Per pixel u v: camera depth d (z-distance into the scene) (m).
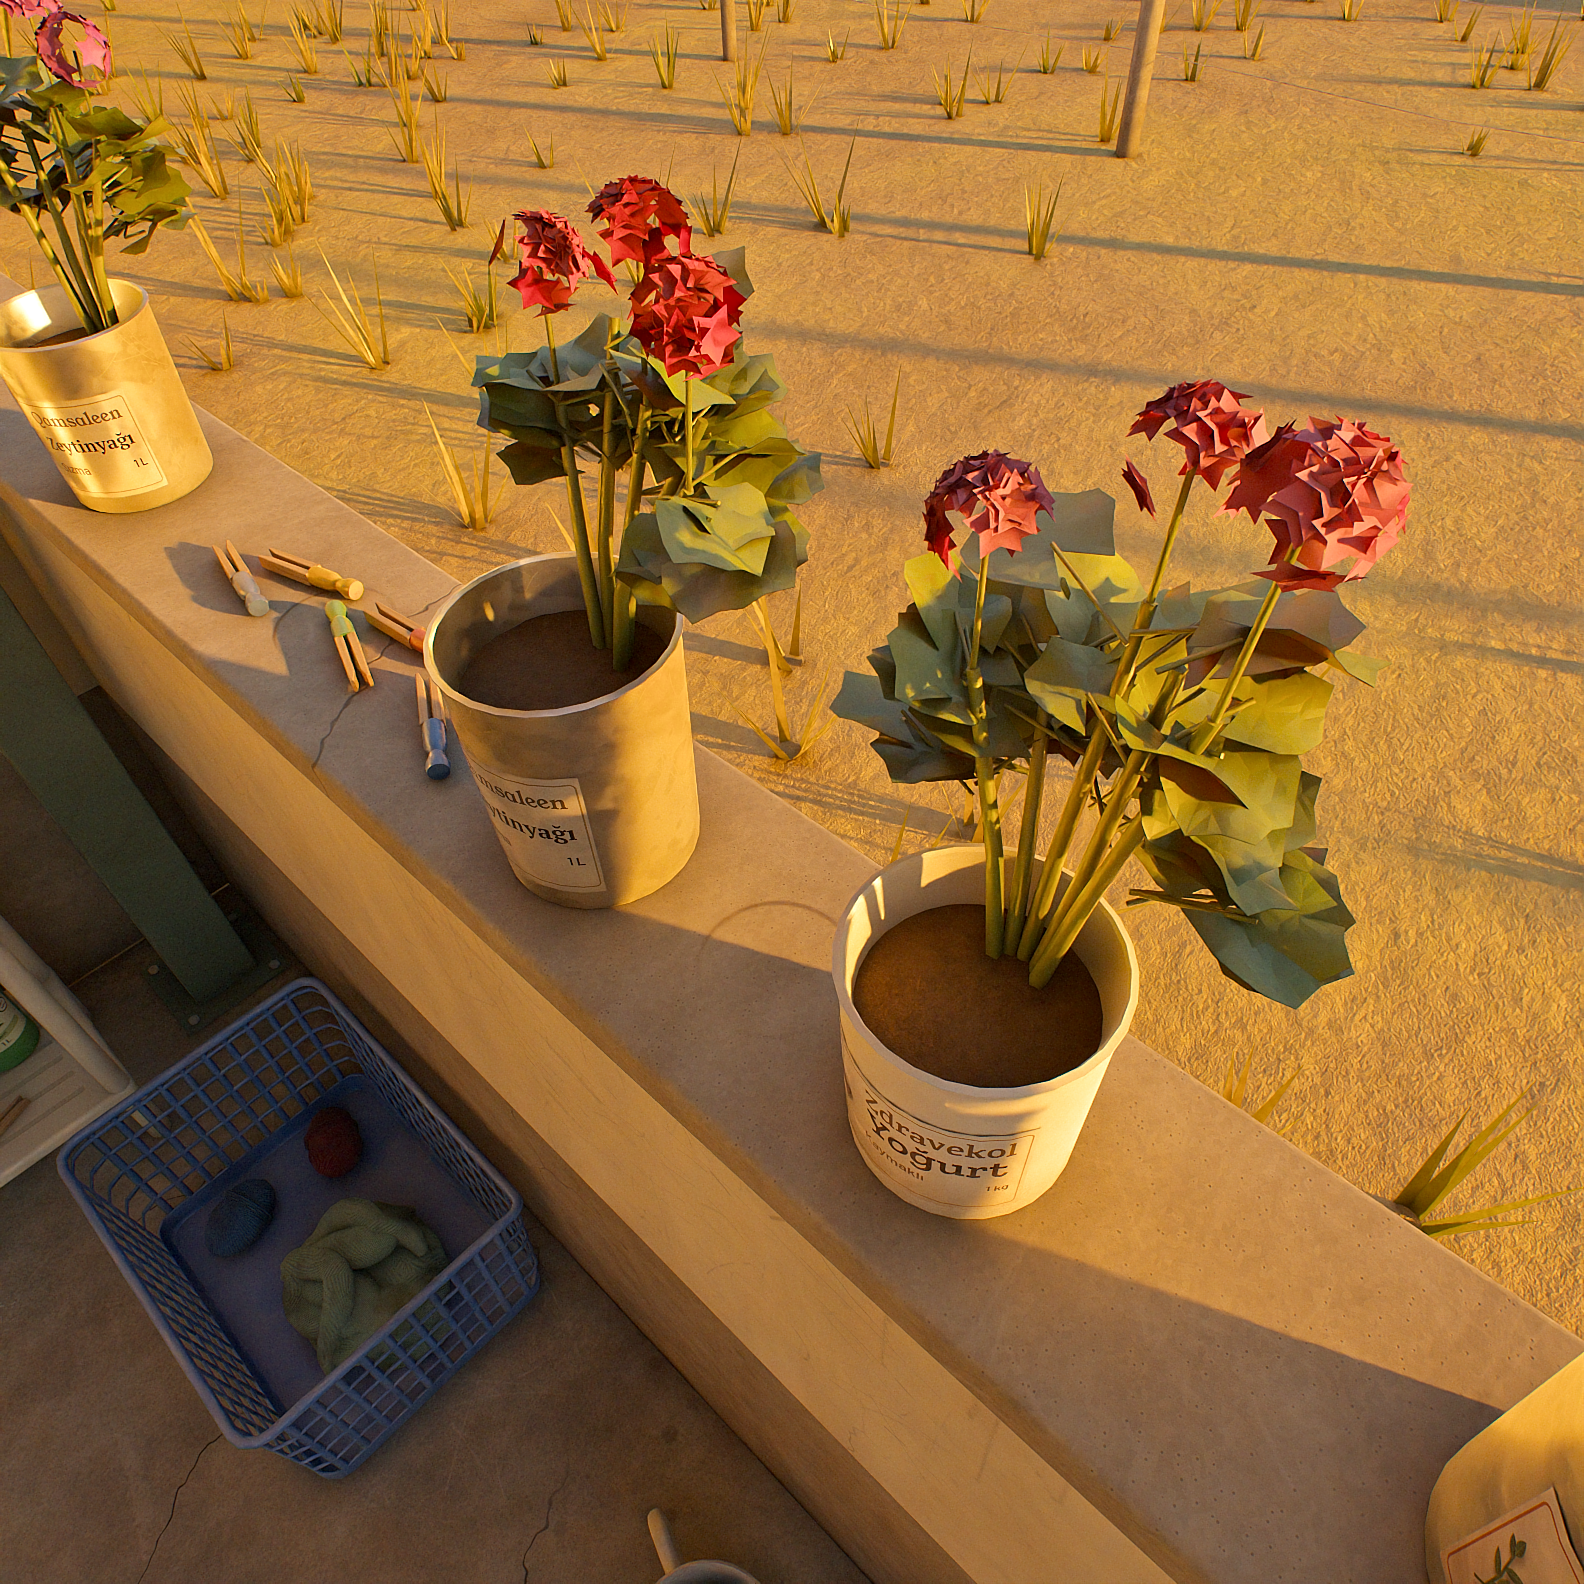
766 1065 0.600
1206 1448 0.472
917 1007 0.501
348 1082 1.637
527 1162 1.277
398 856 0.741
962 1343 0.503
